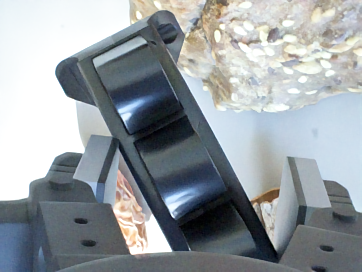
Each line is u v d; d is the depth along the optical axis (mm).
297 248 159
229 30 301
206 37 314
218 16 297
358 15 289
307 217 198
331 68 306
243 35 301
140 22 247
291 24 296
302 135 343
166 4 311
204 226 218
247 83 319
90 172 203
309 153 343
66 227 157
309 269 152
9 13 392
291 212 208
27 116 403
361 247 163
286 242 211
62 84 252
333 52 300
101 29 372
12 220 184
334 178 341
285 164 230
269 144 350
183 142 211
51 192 186
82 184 193
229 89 326
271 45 302
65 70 250
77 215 163
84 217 162
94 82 235
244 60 310
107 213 165
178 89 230
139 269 97
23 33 391
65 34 381
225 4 296
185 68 336
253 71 313
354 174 337
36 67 393
